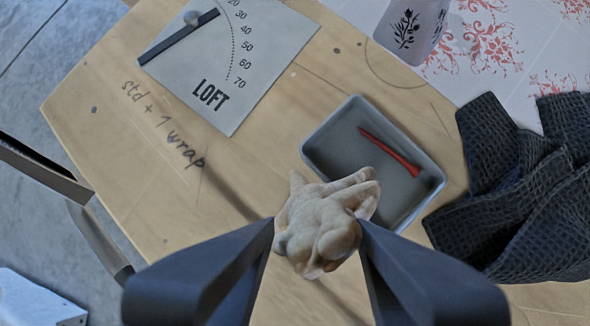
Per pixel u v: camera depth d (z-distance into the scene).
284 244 0.143
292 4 0.338
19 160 0.130
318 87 0.313
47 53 1.477
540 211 0.237
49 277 1.212
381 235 0.113
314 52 0.322
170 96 0.327
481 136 0.273
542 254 0.221
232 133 0.309
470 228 0.267
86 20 1.491
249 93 0.316
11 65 1.497
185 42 0.337
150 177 0.310
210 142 0.312
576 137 0.260
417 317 0.071
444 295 0.067
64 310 1.073
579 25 0.300
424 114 0.298
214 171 0.305
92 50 0.353
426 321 0.066
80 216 0.177
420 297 0.070
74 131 0.331
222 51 0.329
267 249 0.132
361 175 0.221
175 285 0.070
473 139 0.273
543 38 0.301
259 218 0.291
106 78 0.342
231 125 0.310
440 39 0.311
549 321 0.245
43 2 1.574
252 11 0.337
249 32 0.331
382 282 0.112
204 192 0.301
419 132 0.295
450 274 0.077
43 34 1.513
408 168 0.277
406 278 0.079
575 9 0.305
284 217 0.193
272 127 0.309
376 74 0.311
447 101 0.298
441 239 0.269
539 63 0.295
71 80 0.347
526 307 0.250
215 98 0.318
